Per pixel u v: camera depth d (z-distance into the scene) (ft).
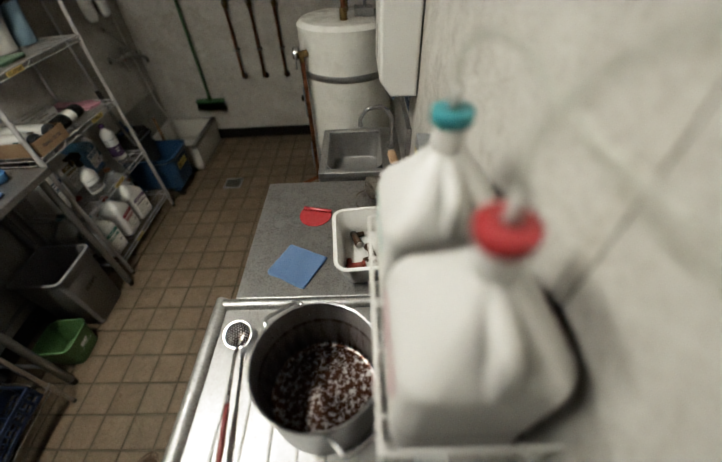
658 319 0.700
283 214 4.132
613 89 0.805
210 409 2.450
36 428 4.949
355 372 2.604
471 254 0.786
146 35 9.019
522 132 1.283
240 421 2.387
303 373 2.609
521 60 1.265
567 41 0.977
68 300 5.568
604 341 0.867
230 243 7.687
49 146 5.196
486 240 0.680
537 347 0.794
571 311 1.008
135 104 9.156
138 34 8.995
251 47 9.315
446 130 1.104
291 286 3.343
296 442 2.009
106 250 6.181
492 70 1.549
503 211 0.722
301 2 8.560
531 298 0.800
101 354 5.804
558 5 1.012
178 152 8.581
